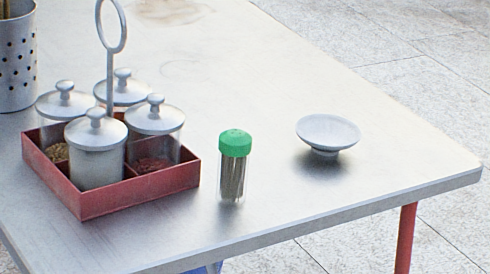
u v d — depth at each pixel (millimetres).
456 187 1181
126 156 1091
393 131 1246
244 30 1483
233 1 1585
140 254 961
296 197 1084
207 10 1539
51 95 1046
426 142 1230
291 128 1223
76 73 1295
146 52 1376
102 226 995
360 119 1265
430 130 1260
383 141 1220
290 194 1088
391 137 1231
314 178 1123
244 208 1053
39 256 940
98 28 1009
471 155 1214
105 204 1006
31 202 1019
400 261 1317
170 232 999
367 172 1149
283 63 1392
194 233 1002
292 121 1240
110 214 1016
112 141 981
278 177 1117
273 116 1246
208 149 1155
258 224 1029
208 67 1353
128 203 1026
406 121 1275
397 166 1169
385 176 1145
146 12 1505
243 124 1219
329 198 1089
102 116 983
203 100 1264
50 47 1359
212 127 1203
